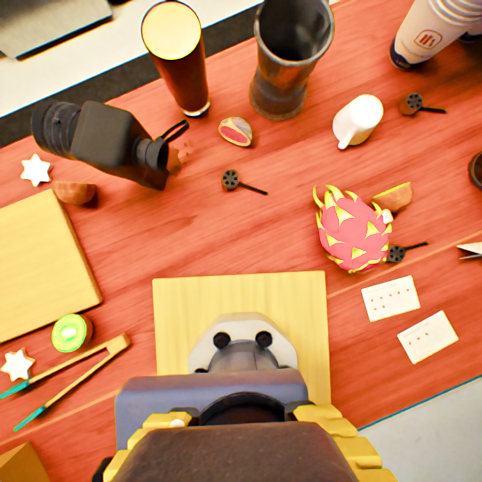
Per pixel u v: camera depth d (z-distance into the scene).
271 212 0.429
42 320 0.411
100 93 1.334
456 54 0.429
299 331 0.417
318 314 0.417
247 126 0.399
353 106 0.379
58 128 0.253
